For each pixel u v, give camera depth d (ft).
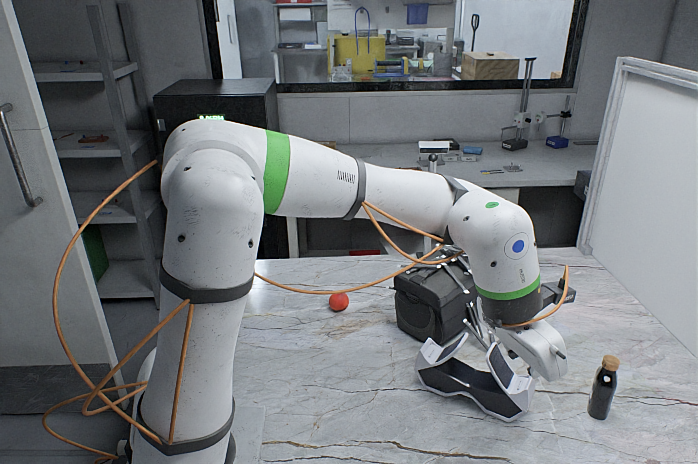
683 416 3.419
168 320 1.736
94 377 6.385
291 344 4.145
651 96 4.364
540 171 7.324
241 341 4.187
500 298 2.513
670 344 4.096
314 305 4.647
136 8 7.646
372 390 3.664
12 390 6.440
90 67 7.378
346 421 3.407
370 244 9.645
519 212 2.357
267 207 2.351
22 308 5.877
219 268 1.739
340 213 2.518
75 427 6.451
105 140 7.842
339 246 9.644
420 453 3.169
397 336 4.223
